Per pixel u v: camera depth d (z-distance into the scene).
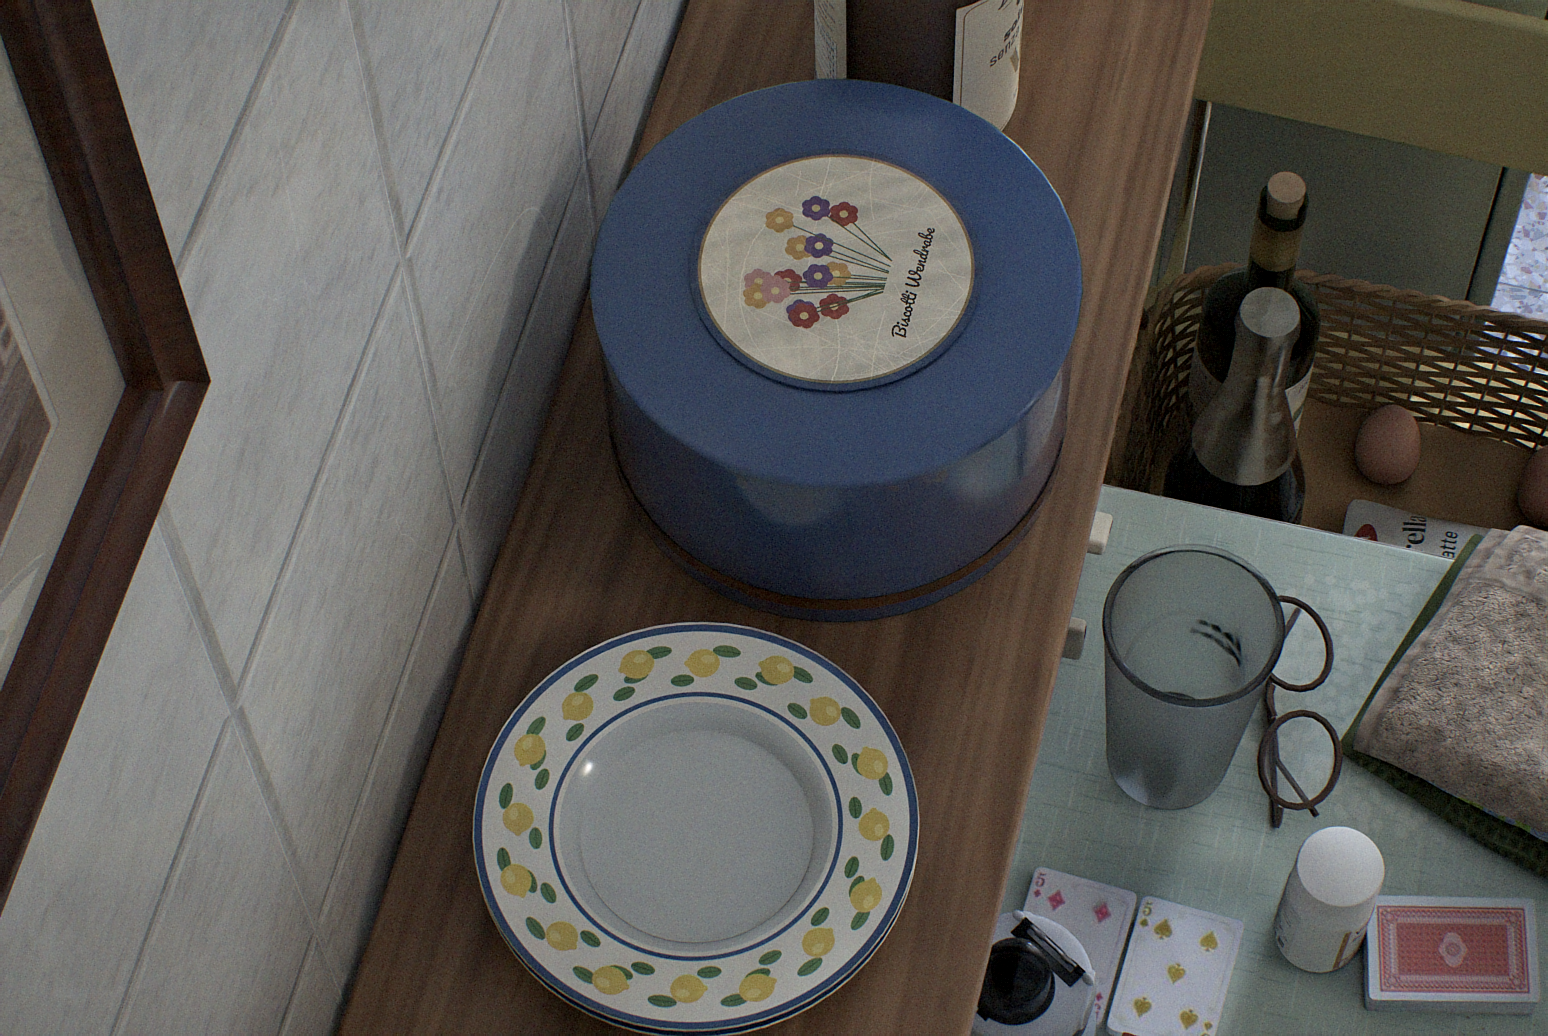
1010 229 1.031
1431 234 2.159
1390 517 2.006
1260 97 1.951
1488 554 1.676
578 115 1.079
